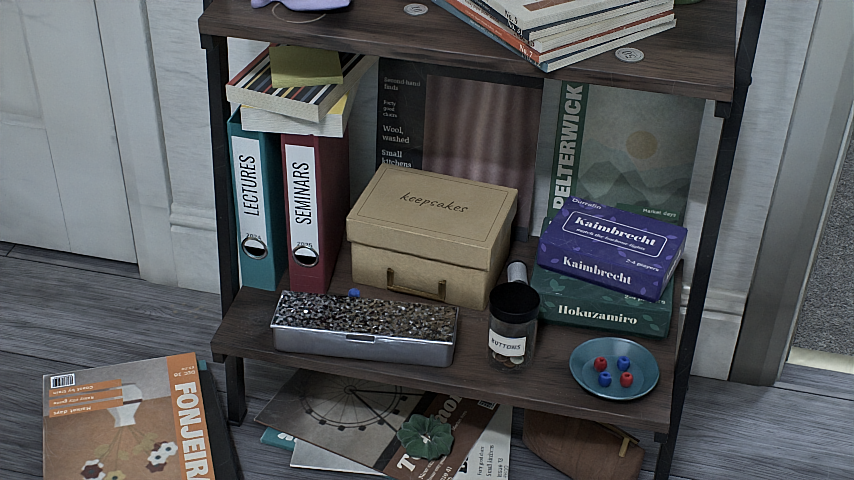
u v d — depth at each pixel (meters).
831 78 1.302
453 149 1.463
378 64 1.431
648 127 1.399
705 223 1.210
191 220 1.648
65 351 1.617
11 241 1.784
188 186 1.634
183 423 1.446
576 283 1.362
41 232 1.758
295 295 1.347
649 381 1.288
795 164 1.375
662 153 1.411
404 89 1.438
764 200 1.433
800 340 1.664
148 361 1.533
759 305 1.507
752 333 1.536
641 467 1.467
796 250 1.446
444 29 1.152
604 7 1.101
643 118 1.395
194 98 1.542
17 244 1.807
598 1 1.094
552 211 1.484
